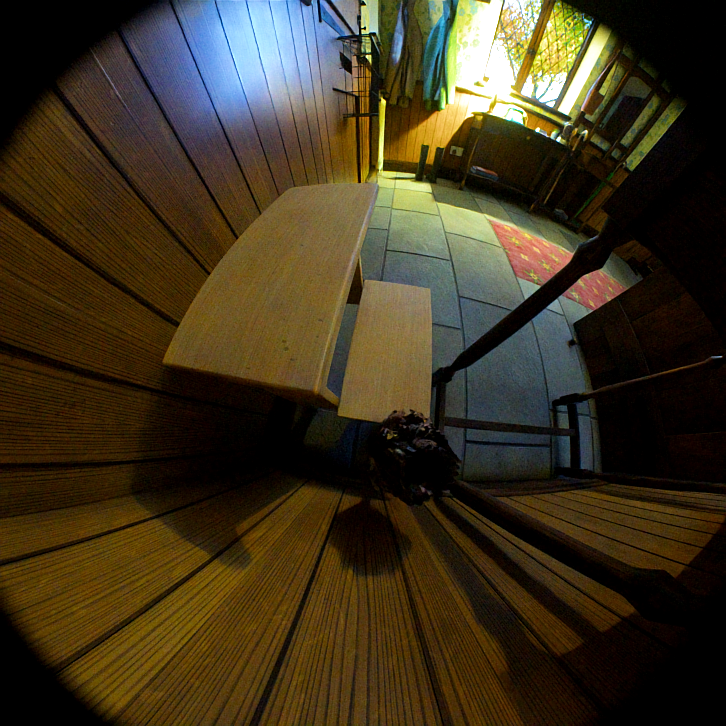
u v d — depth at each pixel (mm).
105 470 88
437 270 802
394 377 369
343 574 124
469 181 1320
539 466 492
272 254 156
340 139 479
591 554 55
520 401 578
